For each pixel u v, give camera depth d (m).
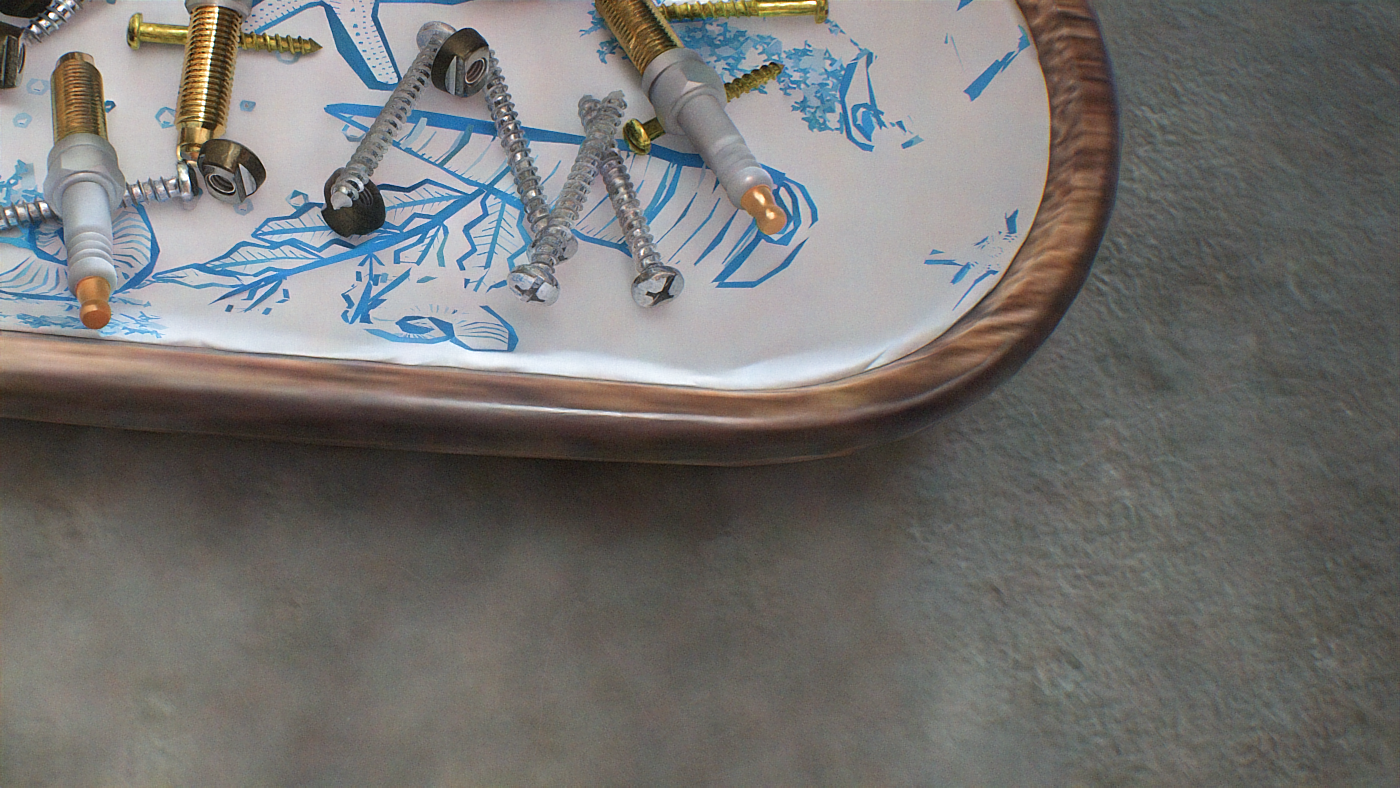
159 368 0.356
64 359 0.356
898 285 0.390
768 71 0.420
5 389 0.356
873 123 0.418
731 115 0.419
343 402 0.354
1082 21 0.400
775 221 0.381
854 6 0.427
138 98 0.417
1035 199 0.386
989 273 0.379
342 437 0.360
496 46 0.426
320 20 0.428
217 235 0.402
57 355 0.357
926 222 0.400
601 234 0.404
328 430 0.358
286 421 0.356
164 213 0.404
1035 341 0.365
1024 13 0.408
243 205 0.405
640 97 0.421
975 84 0.410
